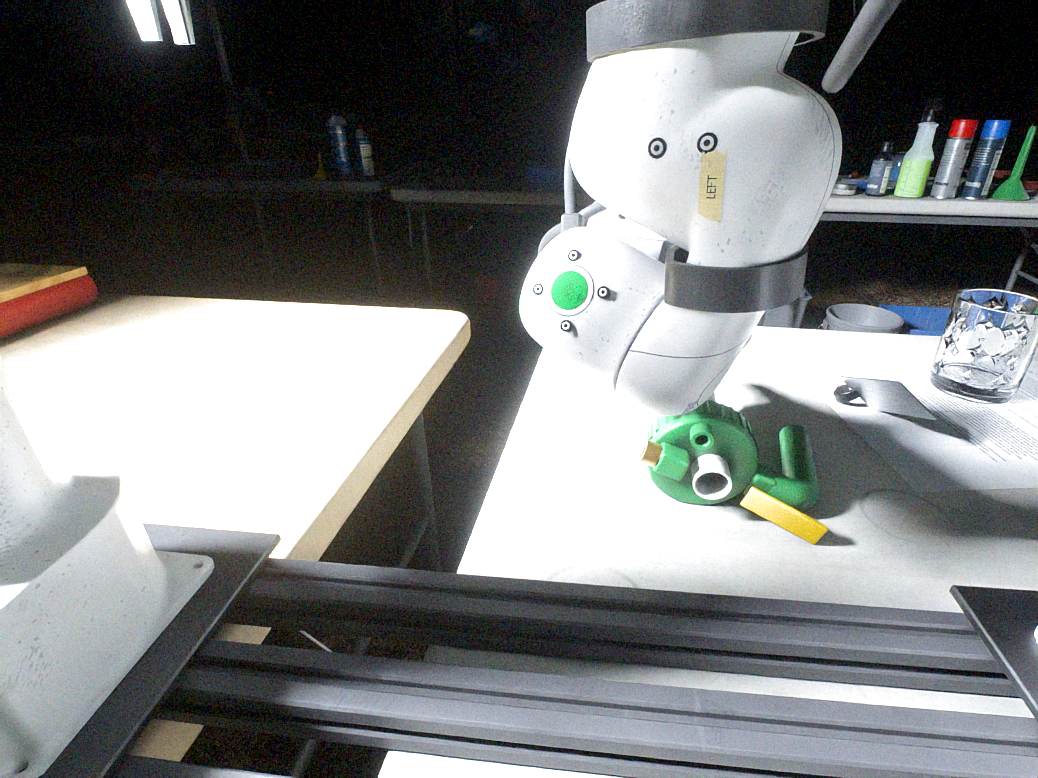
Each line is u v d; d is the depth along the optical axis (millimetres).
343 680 275
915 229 3737
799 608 305
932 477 458
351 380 625
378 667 276
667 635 294
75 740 238
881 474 463
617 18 222
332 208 5151
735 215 225
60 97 5205
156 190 2157
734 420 396
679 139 225
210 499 441
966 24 7950
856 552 384
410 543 859
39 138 4415
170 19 353
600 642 308
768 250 231
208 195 2131
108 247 4375
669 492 427
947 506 426
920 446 498
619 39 225
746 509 425
